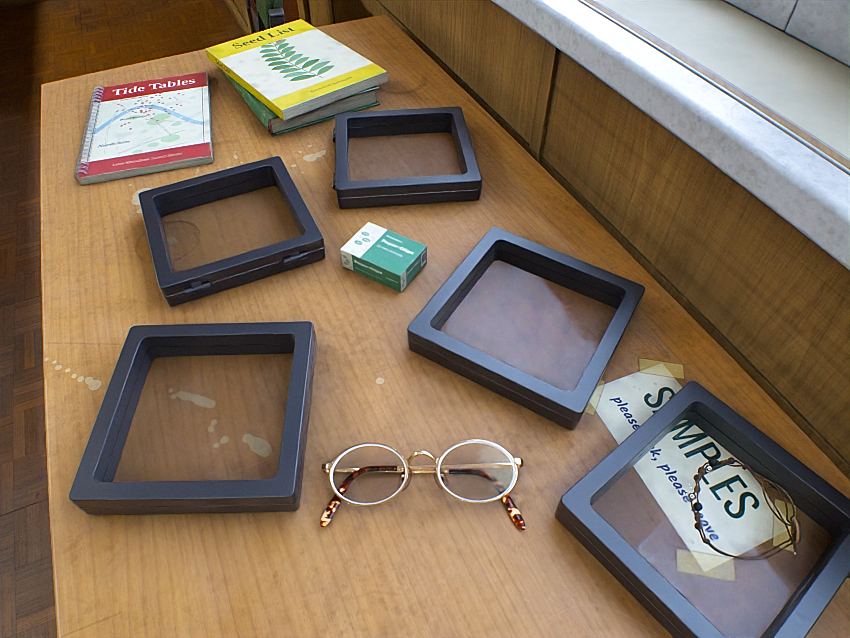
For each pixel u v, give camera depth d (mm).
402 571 360
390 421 431
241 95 727
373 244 525
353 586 354
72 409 436
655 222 551
